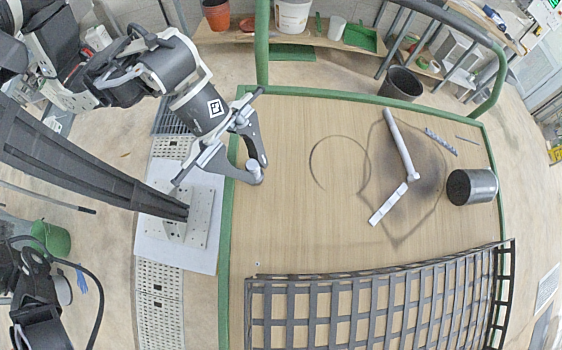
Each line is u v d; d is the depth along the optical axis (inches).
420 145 15.15
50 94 20.05
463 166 14.82
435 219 13.30
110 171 10.77
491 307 10.36
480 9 30.95
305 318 11.19
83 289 34.77
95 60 6.59
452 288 11.52
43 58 4.83
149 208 16.51
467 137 15.88
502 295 10.34
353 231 12.98
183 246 24.18
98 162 9.56
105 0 37.11
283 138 14.80
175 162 27.52
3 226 24.20
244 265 12.15
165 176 26.86
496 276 11.12
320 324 10.99
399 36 40.18
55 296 5.25
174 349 36.23
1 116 2.72
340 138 14.98
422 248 12.62
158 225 24.41
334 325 10.90
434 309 10.94
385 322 10.99
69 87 7.72
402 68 46.97
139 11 46.23
